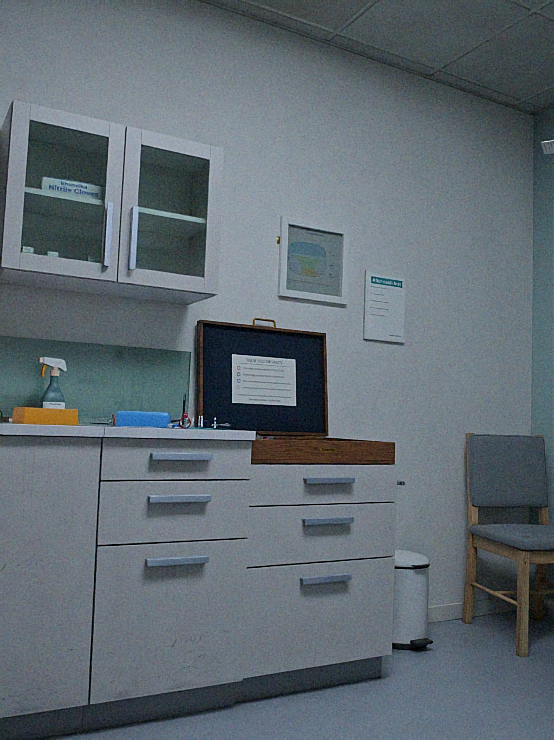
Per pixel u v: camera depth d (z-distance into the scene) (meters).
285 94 3.111
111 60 2.733
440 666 2.755
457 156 3.594
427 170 3.492
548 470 3.646
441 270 3.507
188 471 2.199
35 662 1.954
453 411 3.505
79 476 2.036
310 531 2.426
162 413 2.290
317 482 2.419
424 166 3.483
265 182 3.043
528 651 2.974
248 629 2.297
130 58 2.771
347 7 2.938
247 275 2.981
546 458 3.662
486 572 3.568
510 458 3.450
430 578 3.390
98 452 2.066
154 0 2.830
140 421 2.277
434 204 3.504
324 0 2.894
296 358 3.029
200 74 2.915
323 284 3.160
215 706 2.276
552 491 3.614
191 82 2.894
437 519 3.426
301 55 3.161
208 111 2.926
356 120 3.294
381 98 3.372
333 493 2.478
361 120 3.308
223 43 2.973
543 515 3.461
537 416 3.733
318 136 3.186
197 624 2.191
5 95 2.535
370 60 3.350
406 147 3.433
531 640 3.131
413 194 3.441
